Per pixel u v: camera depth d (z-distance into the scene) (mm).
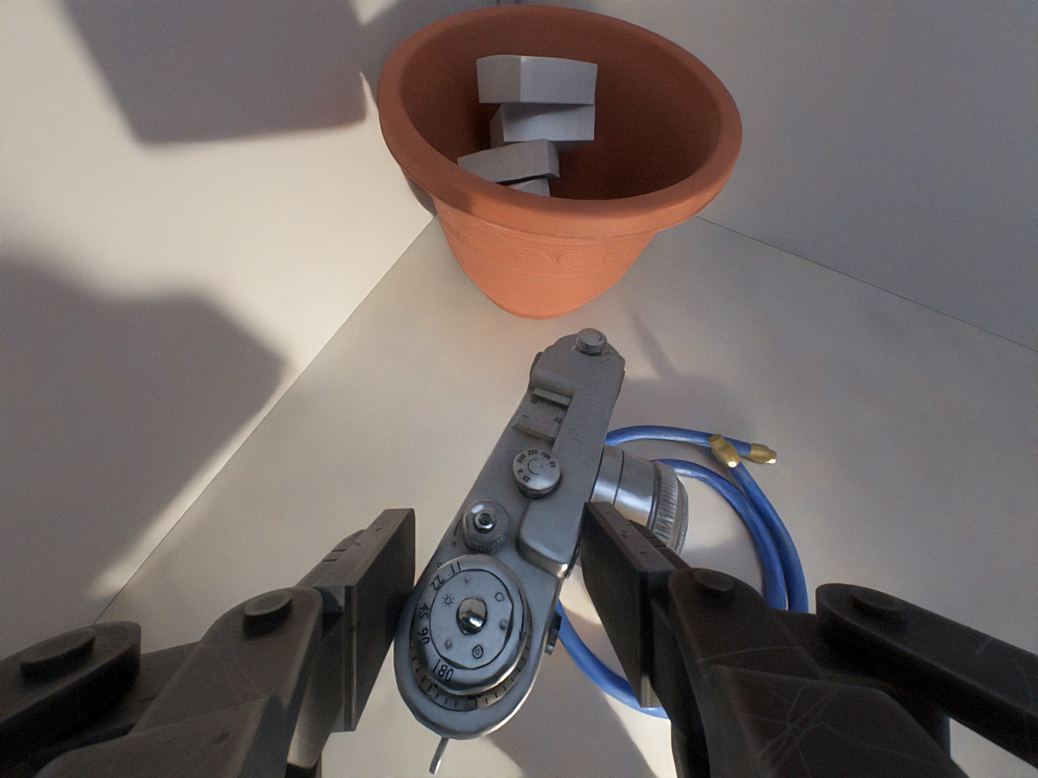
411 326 428
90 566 264
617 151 391
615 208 213
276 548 319
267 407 366
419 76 285
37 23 144
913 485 389
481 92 314
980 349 479
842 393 432
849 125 381
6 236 161
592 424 107
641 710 278
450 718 60
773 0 331
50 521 227
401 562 74
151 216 209
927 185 392
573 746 277
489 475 97
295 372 382
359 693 51
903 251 459
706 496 367
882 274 495
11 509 205
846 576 344
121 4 162
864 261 491
